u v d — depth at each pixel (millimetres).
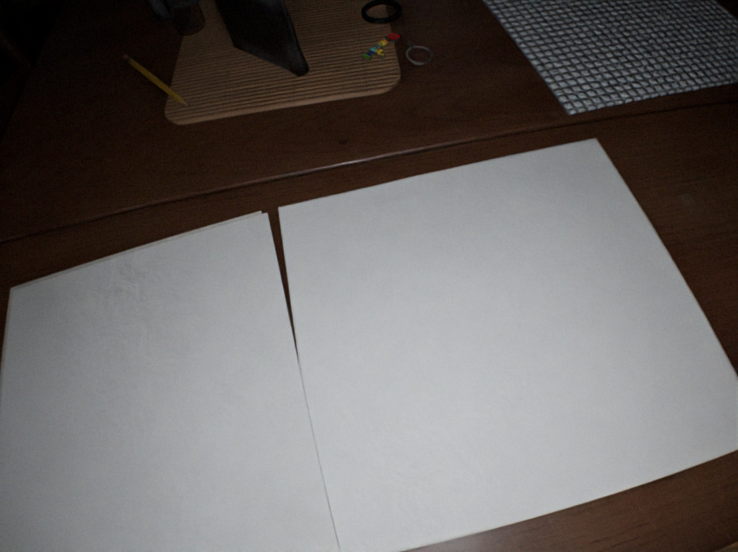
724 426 268
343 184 397
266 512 268
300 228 377
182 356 324
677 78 424
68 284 366
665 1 494
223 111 456
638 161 380
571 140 398
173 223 394
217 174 418
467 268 343
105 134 467
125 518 272
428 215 371
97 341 337
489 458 277
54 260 389
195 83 485
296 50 445
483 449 280
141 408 307
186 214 398
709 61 440
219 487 277
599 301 320
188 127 456
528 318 319
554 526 254
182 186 415
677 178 367
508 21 495
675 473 259
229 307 340
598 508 256
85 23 603
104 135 466
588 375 295
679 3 497
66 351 335
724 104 407
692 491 253
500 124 415
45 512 276
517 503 262
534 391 294
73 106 501
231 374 314
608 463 267
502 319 321
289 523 264
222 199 402
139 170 432
